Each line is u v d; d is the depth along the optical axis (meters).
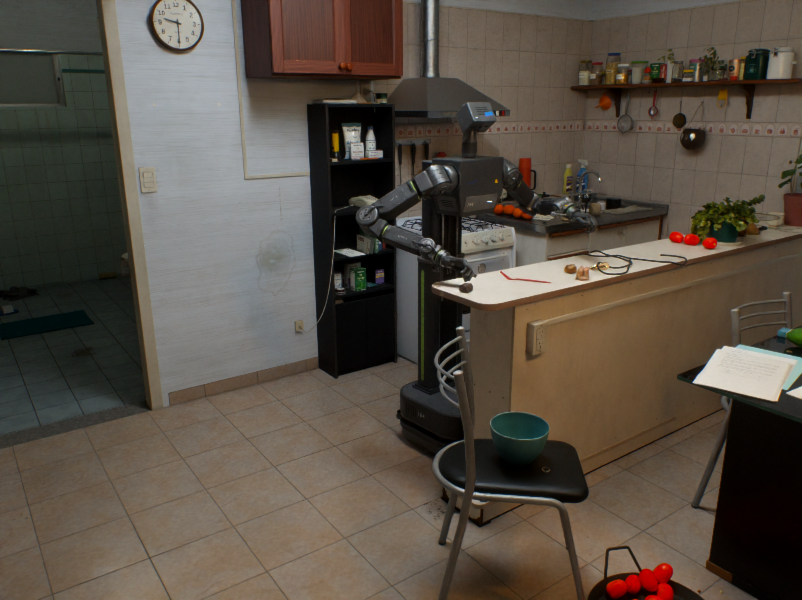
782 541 2.014
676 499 2.649
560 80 4.650
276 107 3.479
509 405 2.433
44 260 5.826
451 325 3.041
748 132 3.928
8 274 5.688
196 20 3.129
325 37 3.163
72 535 2.447
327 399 3.573
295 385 3.755
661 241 3.246
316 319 3.921
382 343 3.986
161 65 3.104
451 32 4.018
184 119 3.220
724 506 2.156
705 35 4.042
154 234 3.261
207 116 3.281
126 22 2.977
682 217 4.371
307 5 3.085
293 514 2.566
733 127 3.996
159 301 3.351
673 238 3.196
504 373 2.426
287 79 3.480
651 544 2.378
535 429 2.093
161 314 3.372
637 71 4.306
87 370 3.988
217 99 3.291
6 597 2.139
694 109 4.179
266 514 2.569
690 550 2.345
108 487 2.756
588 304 2.562
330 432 3.210
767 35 3.751
